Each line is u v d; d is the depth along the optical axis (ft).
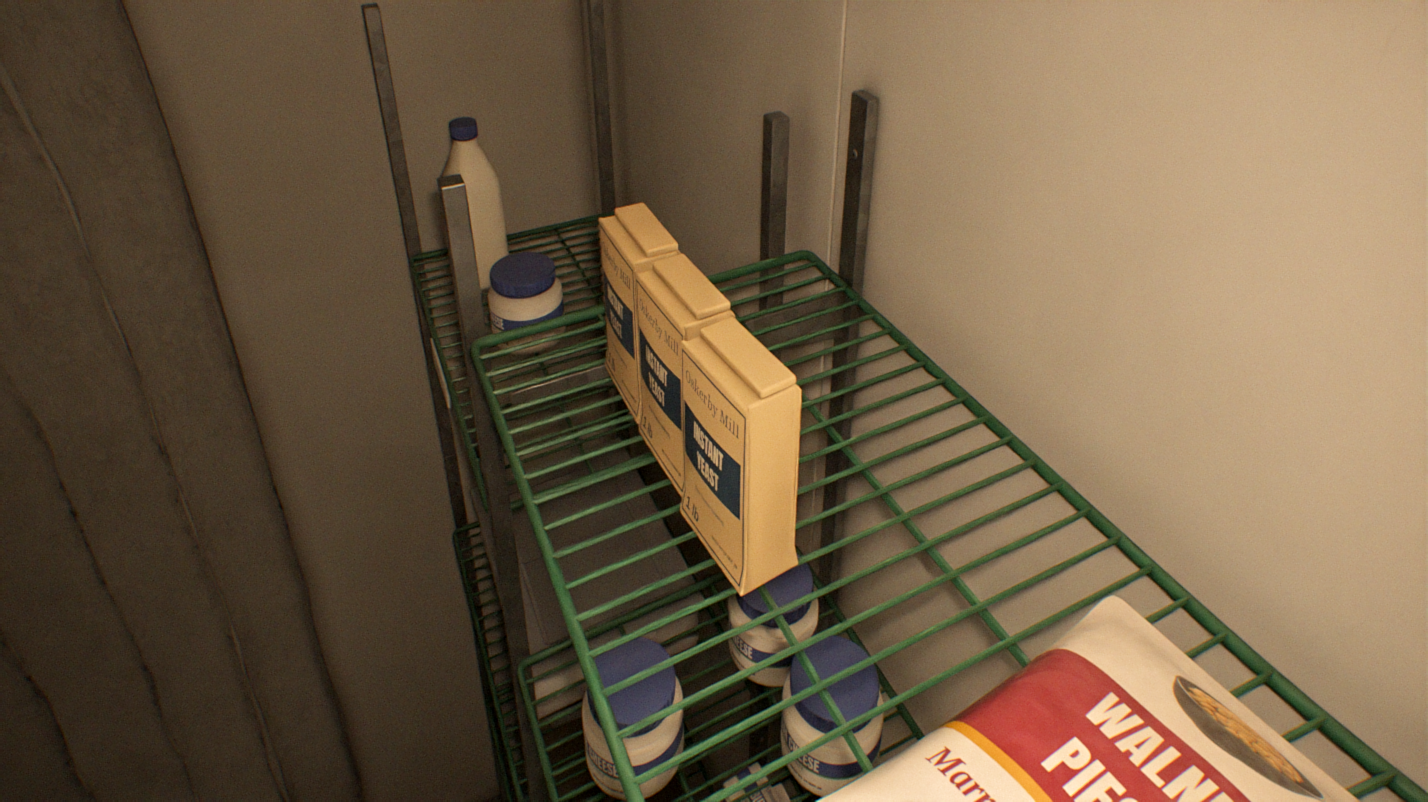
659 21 4.512
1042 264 2.317
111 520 6.093
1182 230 1.917
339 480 6.340
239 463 6.324
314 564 6.521
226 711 7.096
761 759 4.843
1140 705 1.504
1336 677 1.817
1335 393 1.697
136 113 5.226
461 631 7.417
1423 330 1.566
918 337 2.896
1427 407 1.584
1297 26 1.642
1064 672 1.563
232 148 5.183
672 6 4.314
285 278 5.608
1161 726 1.469
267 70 5.104
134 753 6.886
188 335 5.825
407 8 5.306
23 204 5.199
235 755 7.302
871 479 2.342
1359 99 1.580
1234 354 1.861
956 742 1.470
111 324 5.607
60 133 5.131
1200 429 1.971
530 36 5.702
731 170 4.029
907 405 3.033
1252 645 1.963
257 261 5.491
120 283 5.536
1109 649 1.624
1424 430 1.595
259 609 6.863
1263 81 1.706
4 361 5.472
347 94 5.344
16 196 5.175
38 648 6.252
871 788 1.454
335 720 7.626
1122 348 2.127
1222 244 1.838
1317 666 1.844
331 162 5.456
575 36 5.837
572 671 4.754
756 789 3.097
